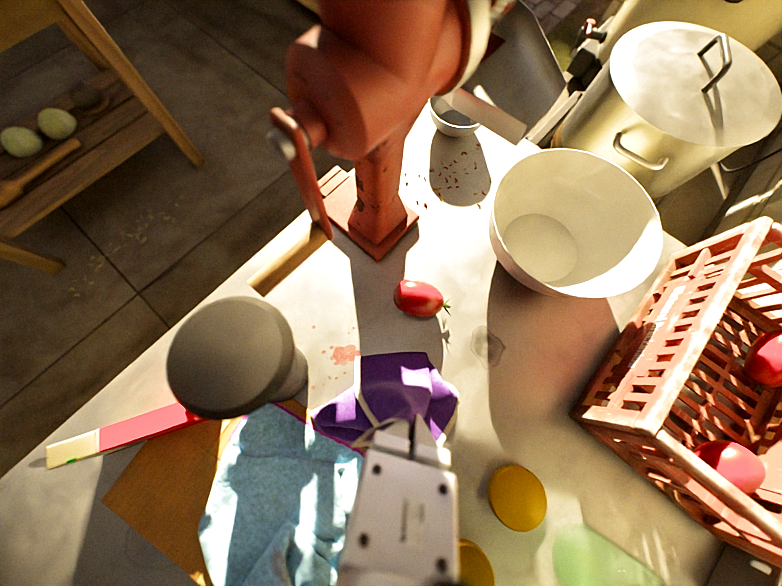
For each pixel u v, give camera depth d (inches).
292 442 13.99
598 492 13.83
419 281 14.94
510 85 12.41
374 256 16.59
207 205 57.35
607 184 15.69
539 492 13.42
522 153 19.37
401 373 14.58
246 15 72.78
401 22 6.45
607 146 22.42
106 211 56.69
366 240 16.81
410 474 7.54
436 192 18.43
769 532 9.65
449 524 6.80
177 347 8.99
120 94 54.37
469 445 14.34
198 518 13.17
